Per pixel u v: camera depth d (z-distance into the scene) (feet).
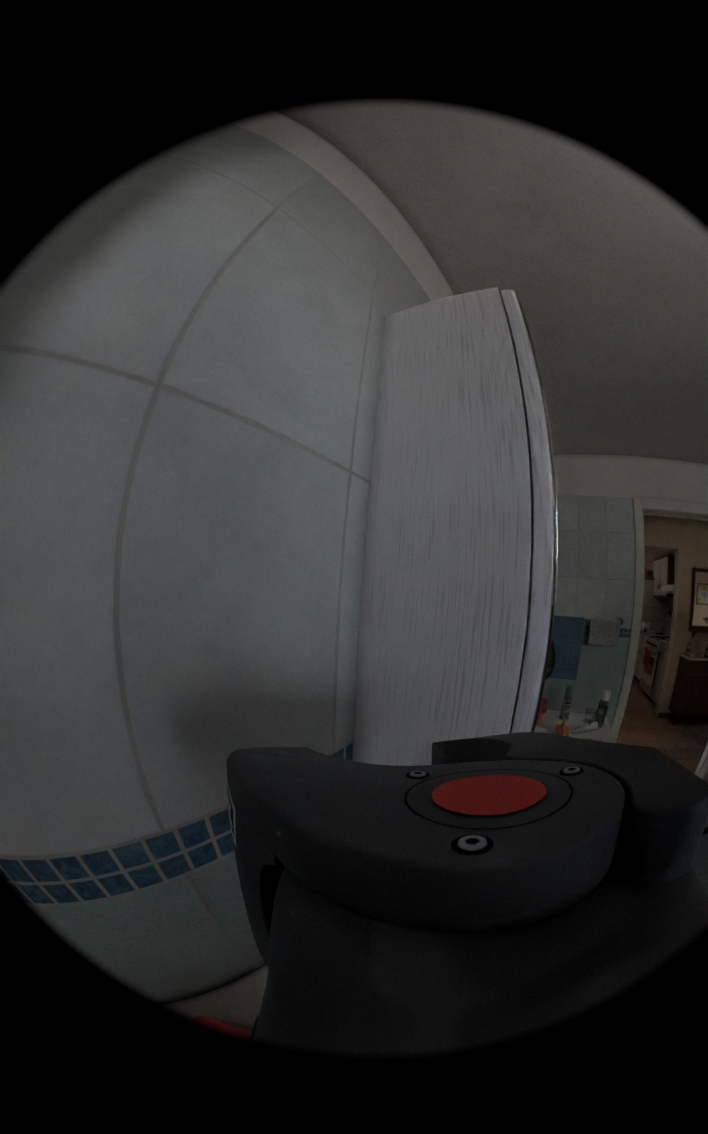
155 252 0.217
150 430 0.404
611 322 1.723
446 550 0.885
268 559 0.697
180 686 0.498
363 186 0.673
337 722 0.957
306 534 0.803
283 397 0.673
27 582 0.230
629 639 4.584
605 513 4.955
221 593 0.589
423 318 0.944
